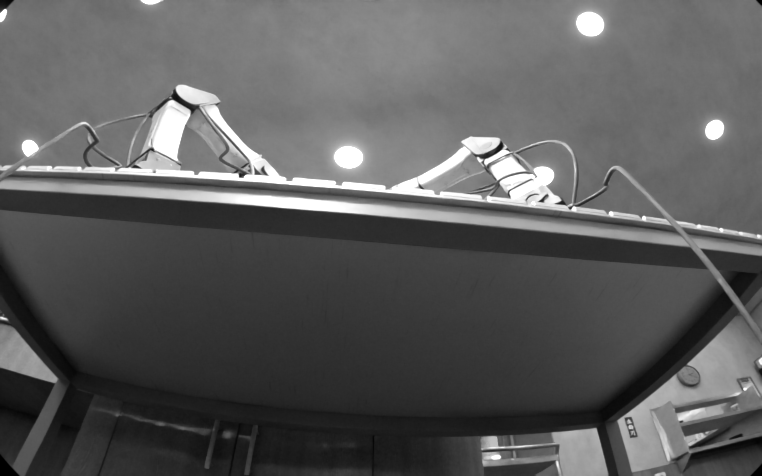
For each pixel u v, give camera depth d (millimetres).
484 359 738
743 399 2844
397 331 675
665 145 2564
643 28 1991
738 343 3596
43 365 956
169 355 749
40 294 639
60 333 728
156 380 831
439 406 873
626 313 657
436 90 2377
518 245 493
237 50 2174
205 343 712
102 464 751
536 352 728
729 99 2249
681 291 623
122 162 2669
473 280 594
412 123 2530
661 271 587
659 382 777
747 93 2194
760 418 2569
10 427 1128
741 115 2322
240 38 2122
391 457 924
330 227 475
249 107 2438
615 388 860
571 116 2464
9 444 1066
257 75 2294
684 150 2579
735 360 3369
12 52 1975
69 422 1176
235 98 2391
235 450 883
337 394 832
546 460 1652
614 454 823
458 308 636
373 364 746
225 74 2277
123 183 466
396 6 2016
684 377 3162
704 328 662
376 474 877
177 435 885
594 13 1962
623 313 657
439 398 845
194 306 639
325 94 2394
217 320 662
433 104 2441
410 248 552
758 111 2279
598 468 2654
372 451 935
